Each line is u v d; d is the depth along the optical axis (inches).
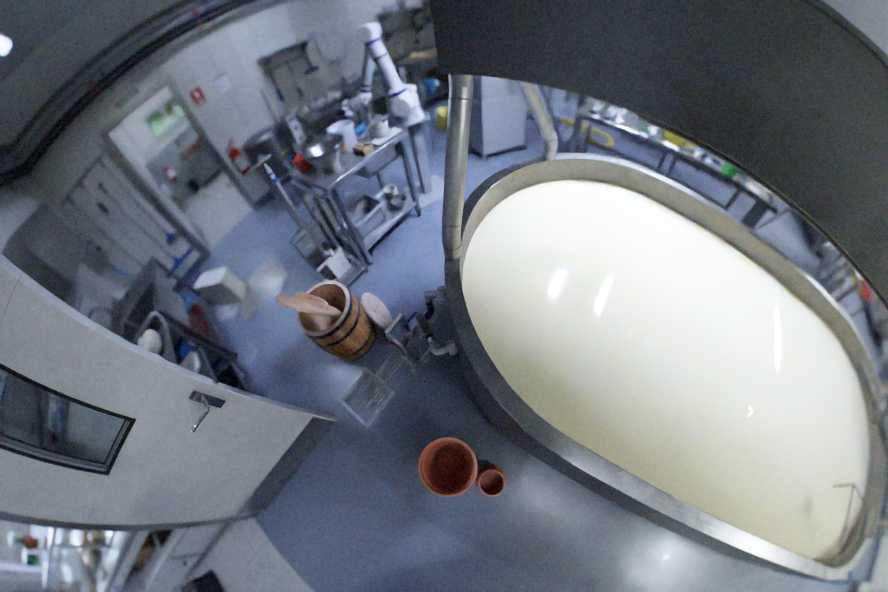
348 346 62.53
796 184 8.73
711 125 12.27
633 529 39.23
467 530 46.33
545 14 14.07
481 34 18.61
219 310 88.27
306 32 86.21
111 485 13.46
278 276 92.48
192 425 25.99
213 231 121.42
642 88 14.37
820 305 26.52
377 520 48.98
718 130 12.06
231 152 91.05
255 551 43.07
